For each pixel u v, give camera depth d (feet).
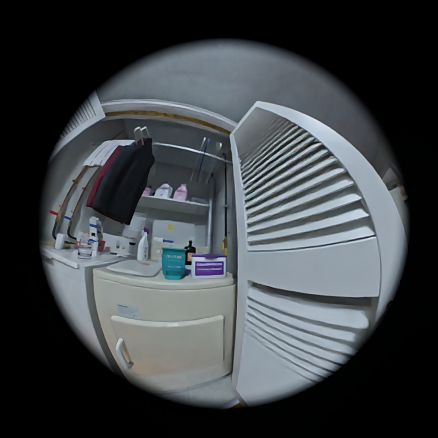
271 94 0.878
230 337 0.814
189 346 0.486
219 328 0.752
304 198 0.448
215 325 0.753
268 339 0.333
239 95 1.111
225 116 1.891
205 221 3.999
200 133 2.542
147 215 2.889
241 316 0.657
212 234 3.645
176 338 0.486
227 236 2.542
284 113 0.441
